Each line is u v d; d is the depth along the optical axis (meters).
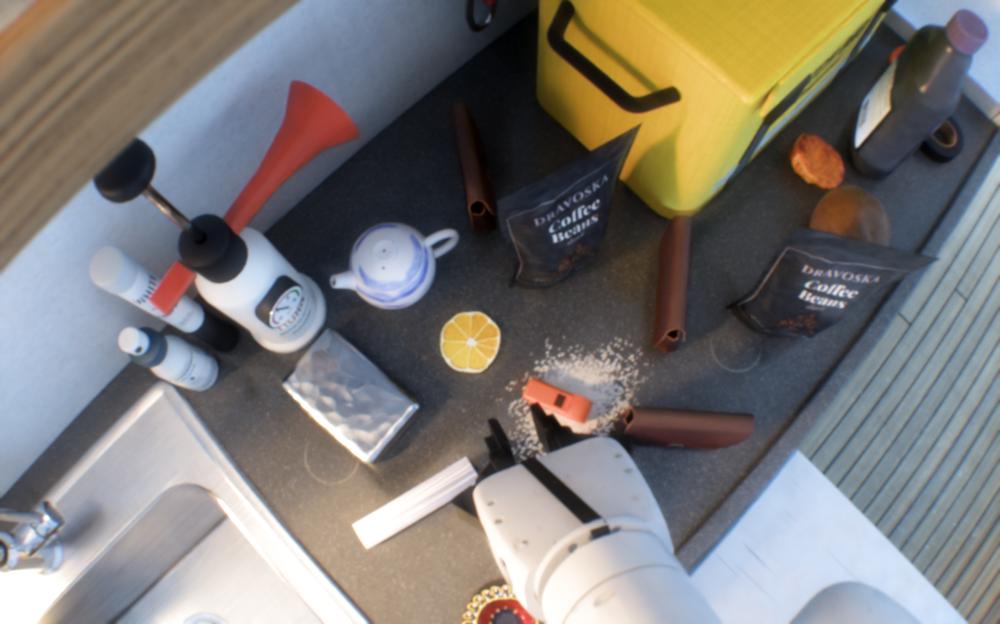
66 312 0.543
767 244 0.678
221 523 0.812
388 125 0.740
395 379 0.661
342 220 0.711
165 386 0.668
